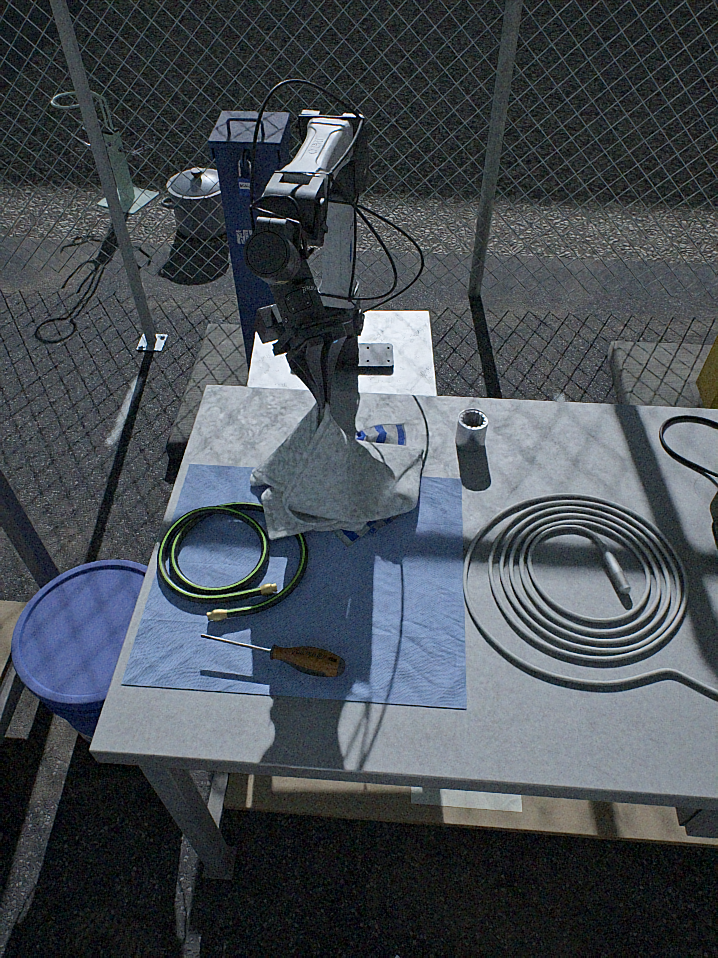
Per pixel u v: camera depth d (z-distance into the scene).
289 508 1.024
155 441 2.236
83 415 2.314
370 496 1.044
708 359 2.195
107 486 2.116
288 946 1.361
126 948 1.360
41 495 2.095
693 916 1.390
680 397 2.253
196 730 0.860
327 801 1.370
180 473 1.130
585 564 1.013
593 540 1.040
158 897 1.416
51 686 1.314
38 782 1.562
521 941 1.365
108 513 2.050
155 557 1.025
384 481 1.043
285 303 0.906
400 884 1.429
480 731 0.857
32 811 1.523
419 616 0.959
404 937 1.370
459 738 0.852
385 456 1.118
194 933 1.376
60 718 1.655
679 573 1.003
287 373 1.380
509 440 1.173
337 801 1.370
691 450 1.157
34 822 1.508
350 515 1.029
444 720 0.866
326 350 0.916
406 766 0.831
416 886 1.426
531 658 0.919
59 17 1.779
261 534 1.034
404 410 1.221
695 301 2.703
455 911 1.398
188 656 0.922
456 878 1.435
